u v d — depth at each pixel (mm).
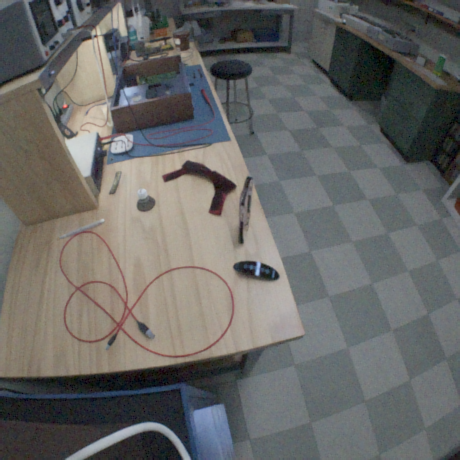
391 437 979
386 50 1752
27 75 384
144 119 818
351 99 2649
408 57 1702
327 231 1686
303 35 3777
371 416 1059
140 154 776
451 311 1316
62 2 412
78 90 967
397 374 1161
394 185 1913
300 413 1109
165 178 709
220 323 496
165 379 1069
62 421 367
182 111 827
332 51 2565
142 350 469
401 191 1877
